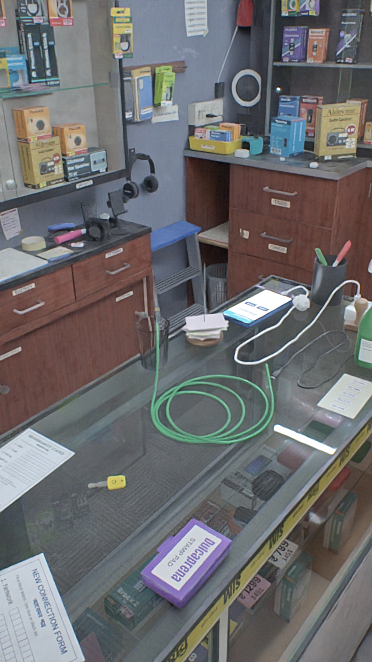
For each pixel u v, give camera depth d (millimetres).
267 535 707
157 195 2613
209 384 995
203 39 2544
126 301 2342
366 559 1243
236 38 2718
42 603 630
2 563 677
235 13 2660
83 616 616
